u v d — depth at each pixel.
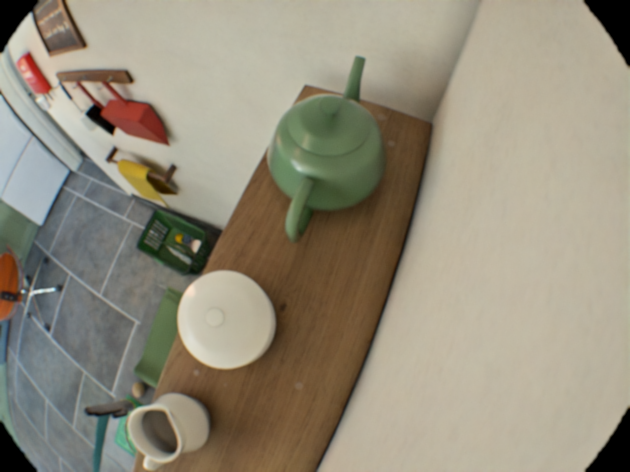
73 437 1.429
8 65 0.833
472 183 0.179
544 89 0.092
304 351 0.336
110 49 0.548
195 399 0.305
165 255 1.933
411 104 0.473
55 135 1.797
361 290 0.358
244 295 0.286
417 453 0.104
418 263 0.266
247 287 0.292
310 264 0.370
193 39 0.482
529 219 0.094
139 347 0.878
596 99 0.052
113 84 0.707
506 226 0.113
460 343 0.119
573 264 0.060
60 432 1.421
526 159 0.106
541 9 0.083
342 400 0.316
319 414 0.311
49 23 0.403
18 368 1.574
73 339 1.724
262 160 0.420
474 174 0.179
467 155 0.207
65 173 2.142
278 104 0.608
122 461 0.720
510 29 0.138
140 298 1.839
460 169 0.218
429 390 0.129
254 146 0.807
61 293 1.842
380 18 0.339
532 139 0.103
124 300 1.833
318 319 0.348
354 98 0.378
